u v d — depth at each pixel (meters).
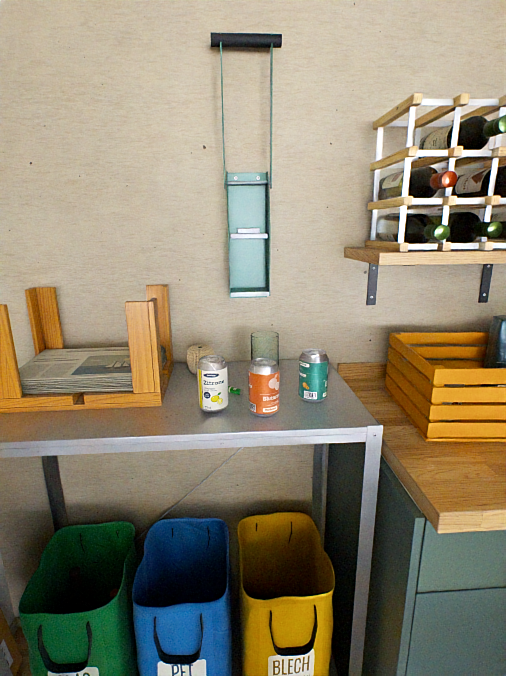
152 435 0.770
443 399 0.840
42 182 1.045
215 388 0.840
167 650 0.986
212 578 1.307
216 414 0.855
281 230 1.118
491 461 0.795
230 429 0.790
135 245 1.103
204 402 0.852
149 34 0.972
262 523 1.260
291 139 1.056
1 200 1.050
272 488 1.344
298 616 0.987
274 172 1.075
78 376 0.884
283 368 1.130
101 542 1.245
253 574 1.312
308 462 1.326
